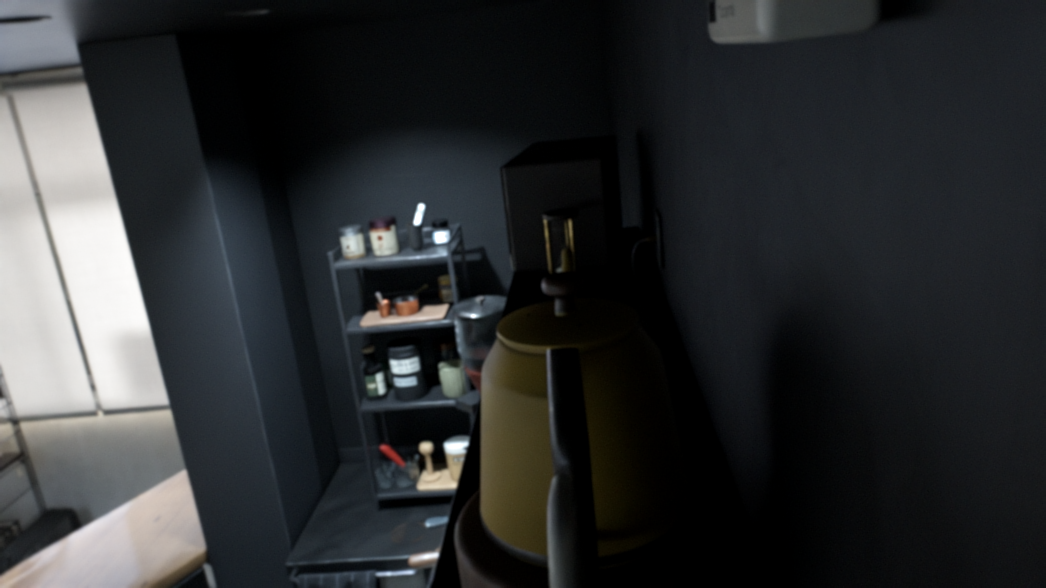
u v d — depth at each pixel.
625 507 0.427
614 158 1.310
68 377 3.462
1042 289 0.162
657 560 0.438
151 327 2.195
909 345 0.234
